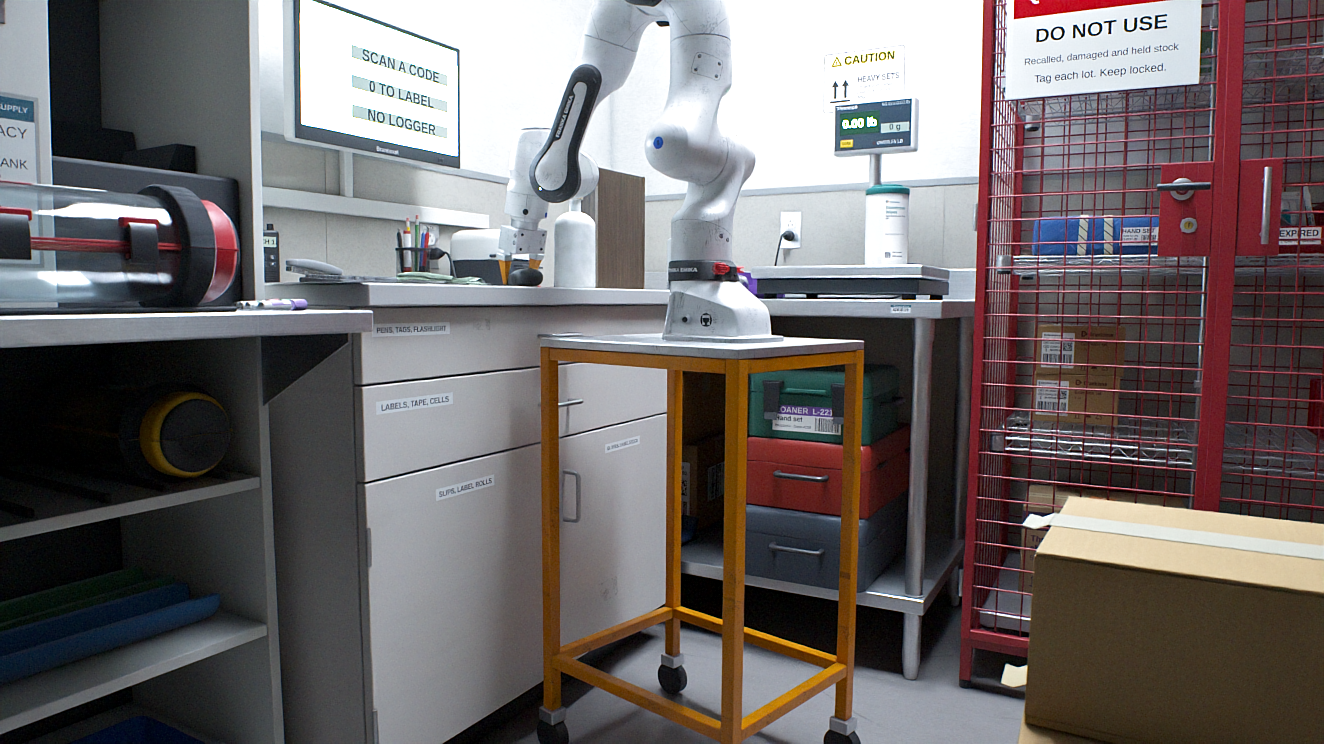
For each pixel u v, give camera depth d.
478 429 1.508
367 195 2.051
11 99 0.987
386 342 1.311
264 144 1.797
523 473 1.627
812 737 1.694
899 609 1.938
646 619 1.794
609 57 1.574
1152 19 1.608
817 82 2.608
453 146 2.091
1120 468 2.275
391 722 1.354
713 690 1.903
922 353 1.881
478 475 1.514
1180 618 0.636
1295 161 2.026
